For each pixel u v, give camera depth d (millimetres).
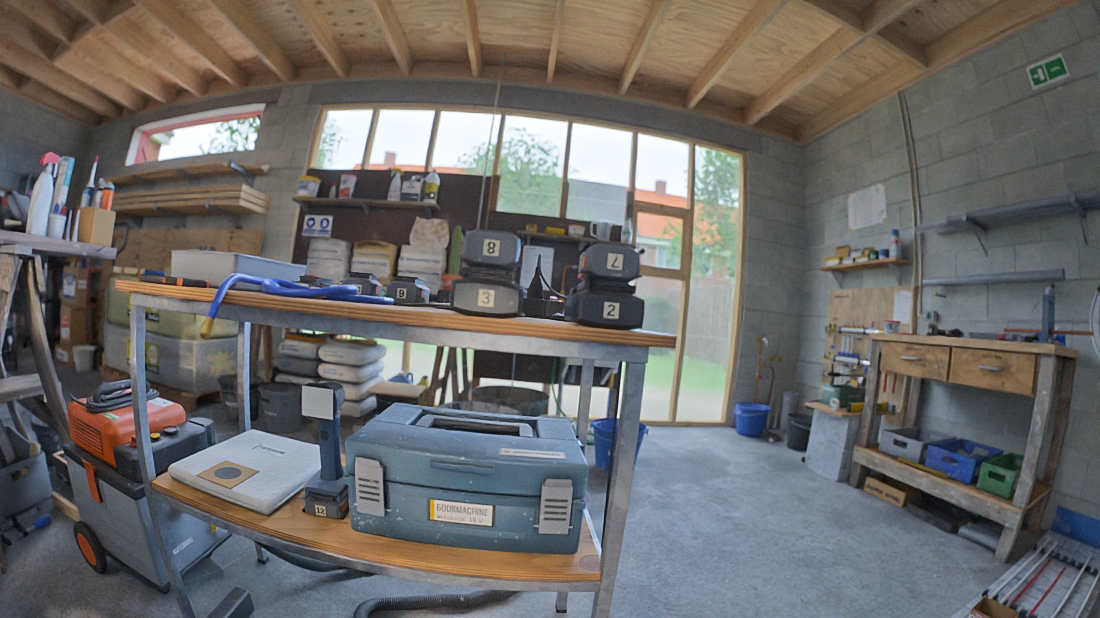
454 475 586
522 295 526
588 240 2817
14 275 315
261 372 2751
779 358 3233
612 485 567
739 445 2678
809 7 1595
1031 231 1087
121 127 2405
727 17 2095
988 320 1403
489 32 2570
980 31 1099
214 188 2274
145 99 2484
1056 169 855
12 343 889
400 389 2373
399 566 525
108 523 449
